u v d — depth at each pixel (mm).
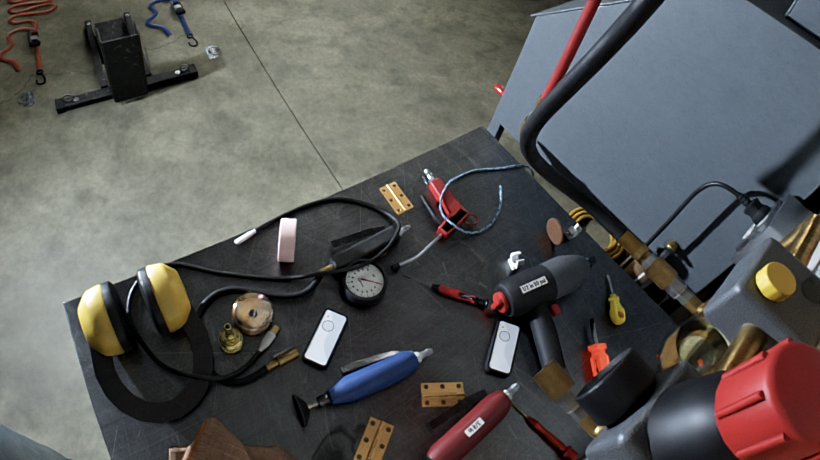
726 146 781
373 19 2801
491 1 3214
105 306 553
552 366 369
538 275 762
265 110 2114
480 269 819
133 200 1623
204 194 1722
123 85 1871
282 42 2487
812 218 340
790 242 357
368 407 603
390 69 2502
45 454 674
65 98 1851
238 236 772
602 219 516
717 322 279
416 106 2335
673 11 817
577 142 1044
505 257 847
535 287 743
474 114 2371
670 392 200
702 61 792
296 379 614
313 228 818
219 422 529
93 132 1797
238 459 500
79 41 2154
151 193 1665
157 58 2199
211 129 1964
